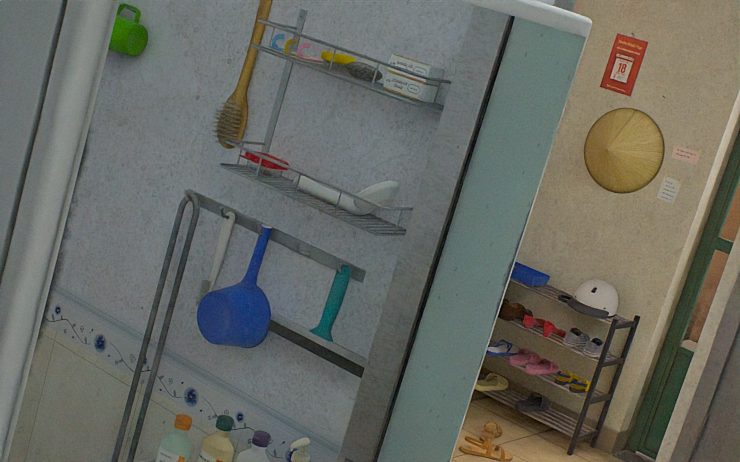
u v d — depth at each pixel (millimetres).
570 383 6138
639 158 6004
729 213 8454
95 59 482
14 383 508
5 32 496
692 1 5935
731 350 1899
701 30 5910
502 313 6169
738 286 1893
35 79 486
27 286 495
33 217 488
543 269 6394
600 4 6207
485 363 6592
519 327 6164
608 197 6186
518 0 713
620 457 6179
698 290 6114
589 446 6208
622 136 6008
